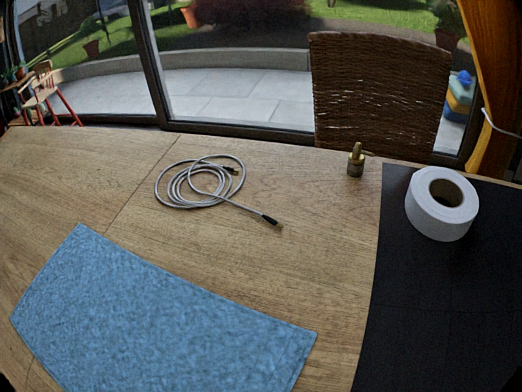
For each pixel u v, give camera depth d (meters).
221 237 0.559
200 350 0.400
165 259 0.532
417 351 0.355
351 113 0.946
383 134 0.954
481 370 0.285
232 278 0.494
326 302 0.445
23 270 0.517
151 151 0.785
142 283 0.492
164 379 0.364
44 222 0.626
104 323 0.433
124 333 0.421
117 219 0.615
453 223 0.453
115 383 0.352
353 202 0.589
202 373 0.372
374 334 0.392
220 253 0.533
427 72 0.790
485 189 0.565
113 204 0.650
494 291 0.387
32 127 1.074
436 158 1.680
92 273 0.510
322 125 0.985
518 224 0.475
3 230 0.616
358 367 0.358
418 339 0.369
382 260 0.484
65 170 0.777
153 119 2.319
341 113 0.952
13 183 0.774
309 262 0.502
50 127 1.023
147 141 0.824
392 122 0.920
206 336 0.417
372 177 0.635
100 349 0.396
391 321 0.402
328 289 0.461
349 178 0.639
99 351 0.393
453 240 0.484
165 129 2.262
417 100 0.851
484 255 0.447
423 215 0.490
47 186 0.733
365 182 0.626
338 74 0.887
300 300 0.453
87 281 0.497
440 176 0.538
